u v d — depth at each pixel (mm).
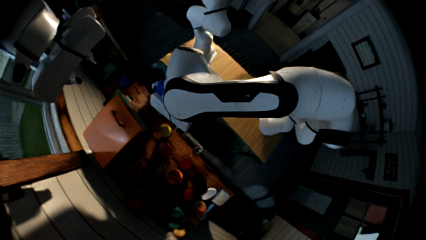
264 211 1525
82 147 352
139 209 371
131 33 1236
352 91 79
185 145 562
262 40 1703
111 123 335
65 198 137
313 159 1658
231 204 1279
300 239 734
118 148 337
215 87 159
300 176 1669
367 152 538
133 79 1004
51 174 121
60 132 240
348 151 927
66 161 211
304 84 124
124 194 436
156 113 542
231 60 756
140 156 516
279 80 127
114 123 337
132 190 495
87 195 236
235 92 152
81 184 240
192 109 190
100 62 926
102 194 311
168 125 551
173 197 536
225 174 1419
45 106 184
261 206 1514
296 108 143
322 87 111
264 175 1534
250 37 1645
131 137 349
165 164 539
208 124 1250
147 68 1289
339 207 600
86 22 61
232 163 1443
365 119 591
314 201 1035
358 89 612
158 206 516
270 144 782
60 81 87
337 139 148
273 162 1575
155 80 1306
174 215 520
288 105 134
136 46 1258
